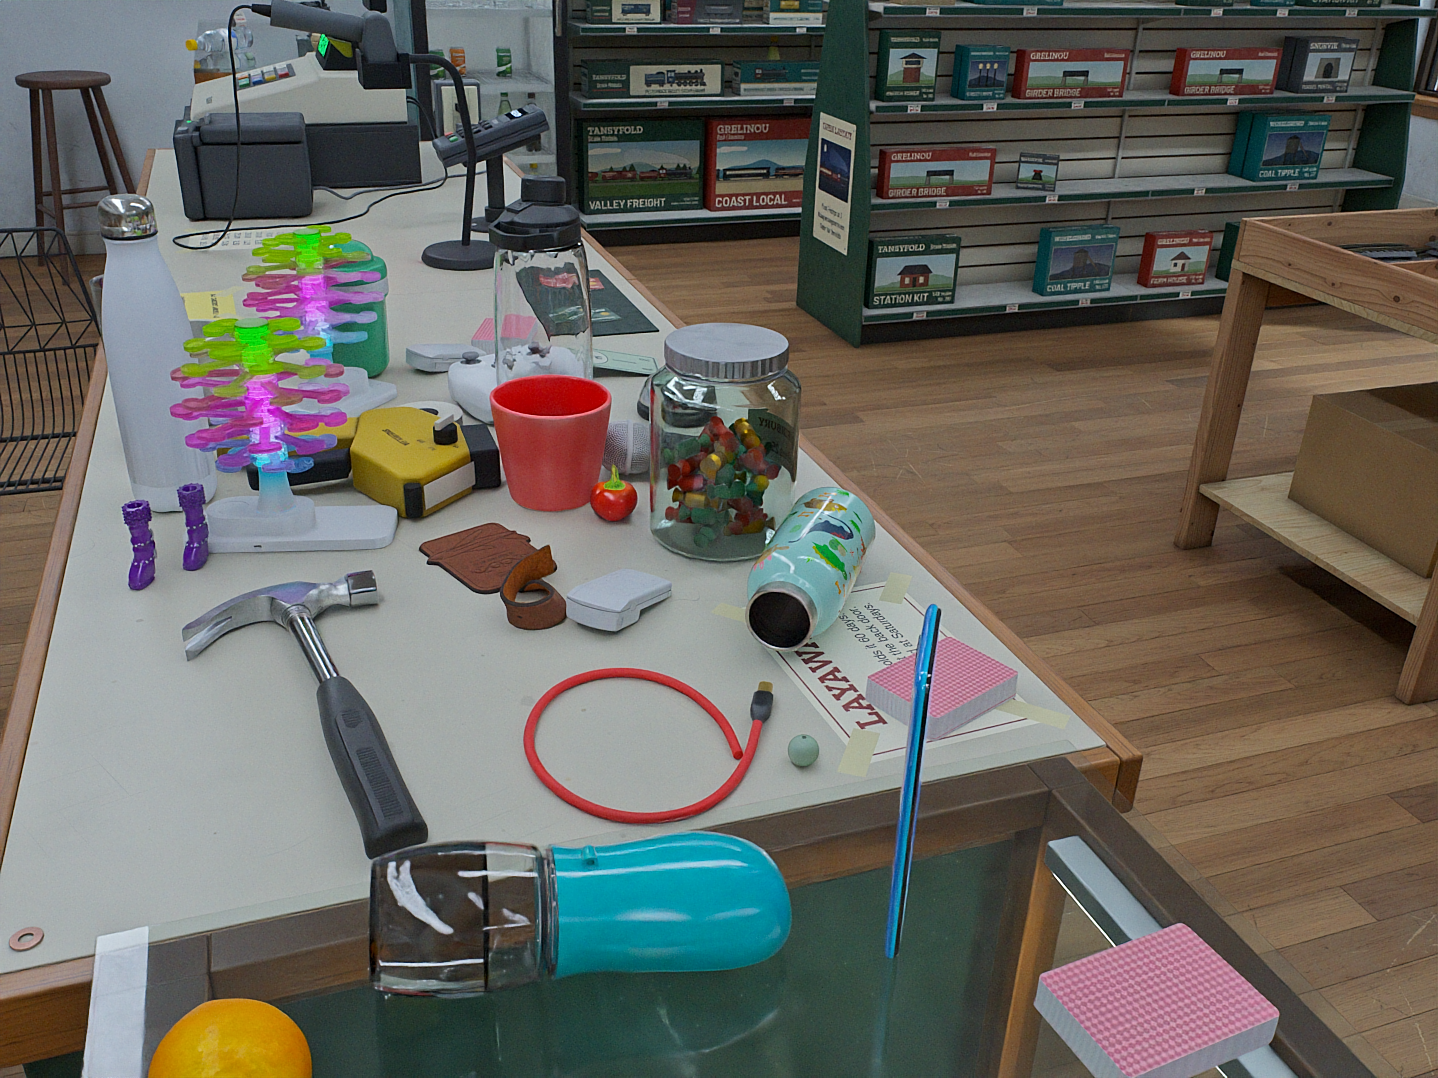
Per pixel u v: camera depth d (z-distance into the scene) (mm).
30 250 5260
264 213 2064
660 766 801
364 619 951
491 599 983
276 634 928
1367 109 5121
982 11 4166
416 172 2331
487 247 1875
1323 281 2627
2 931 659
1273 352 4613
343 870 707
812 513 968
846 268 4498
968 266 4833
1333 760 2387
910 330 4589
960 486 3465
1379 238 2960
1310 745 2428
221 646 911
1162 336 4747
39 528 3081
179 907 678
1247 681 2625
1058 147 4734
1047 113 4658
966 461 3622
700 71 5595
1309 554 2772
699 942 581
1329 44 4713
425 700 858
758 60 5764
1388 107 5026
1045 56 4351
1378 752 2414
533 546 1057
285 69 2356
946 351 4512
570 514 1122
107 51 5059
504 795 770
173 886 692
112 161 5232
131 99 5159
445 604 974
